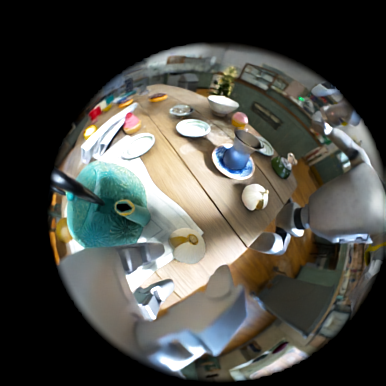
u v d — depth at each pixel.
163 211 0.170
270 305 0.612
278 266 1.124
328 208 0.164
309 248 1.414
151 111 0.207
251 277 0.994
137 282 0.123
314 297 0.352
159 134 0.198
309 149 0.800
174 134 0.210
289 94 0.813
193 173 0.201
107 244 0.067
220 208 0.202
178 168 0.194
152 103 0.219
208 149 0.225
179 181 0.190
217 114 0.270
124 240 0.091
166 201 0.174
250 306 0.904
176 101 0.253
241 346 0.618
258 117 1.041
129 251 0.058
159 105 0.224
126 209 0.081
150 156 0.181
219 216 0.198
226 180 0.219
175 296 0.141
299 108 0.466
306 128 0.623
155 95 0.188
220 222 0.196
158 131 0.199
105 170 0.059
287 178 0.294
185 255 0.116
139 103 0.202
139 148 0.166
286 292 0.634
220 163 0.215
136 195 0.108
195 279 0.161
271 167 0.278
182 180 0.192
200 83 1.576
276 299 0.638
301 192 1.618
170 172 0.188
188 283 0.155
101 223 0.056
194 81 0.828
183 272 0.158
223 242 0.190
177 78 0.982
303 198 1.601
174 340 0.488
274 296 0.689
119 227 0.080
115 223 0.074
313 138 0.646
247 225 0.211
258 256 1.069
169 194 0.180
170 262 0.156
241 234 0.203
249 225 0.212
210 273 0.171
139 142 0.169
